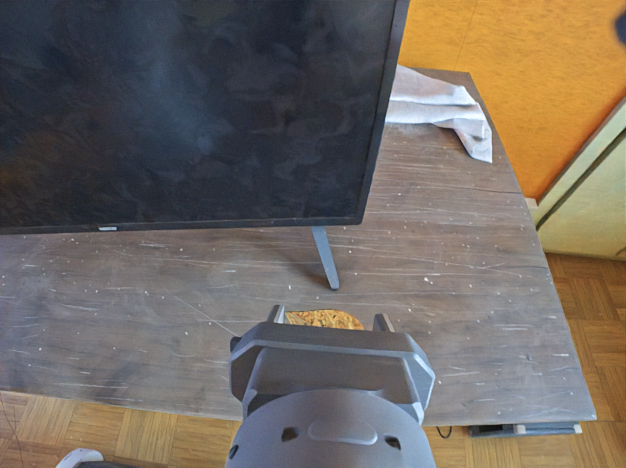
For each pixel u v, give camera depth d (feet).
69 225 1.329
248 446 0.371
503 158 1.845
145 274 1.445
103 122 0.914
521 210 1.642
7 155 0.989
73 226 1.331
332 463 0.308
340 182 1.179
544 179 3.298
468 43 2.308
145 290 1.404
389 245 1.528
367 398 0.410
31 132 0.921
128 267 1.463
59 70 0.768
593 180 3.096
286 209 1.298
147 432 3.225
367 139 1.018
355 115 0.942
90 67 0.770
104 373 1.212
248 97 0.881
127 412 3.323
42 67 0.757
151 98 0.862
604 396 3.364
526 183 3.389
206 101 0.884
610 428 3.190
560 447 3.109
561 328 1.305
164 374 1.219
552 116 2.681
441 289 1.411
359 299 1.390
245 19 0.704
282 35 0.740
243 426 0.428
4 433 3.157
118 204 1.232
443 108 1.965
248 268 1.465
